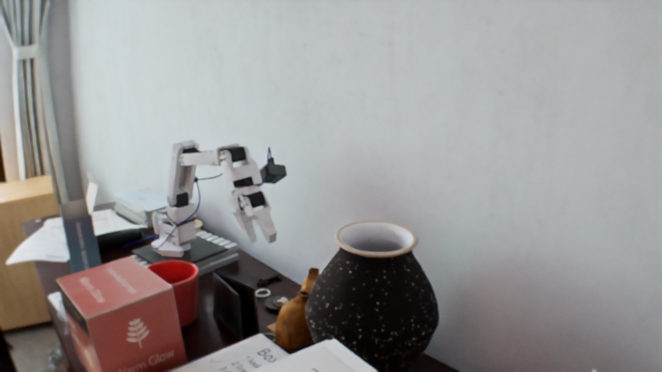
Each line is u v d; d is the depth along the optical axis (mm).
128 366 593
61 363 1849
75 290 608
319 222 911
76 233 928
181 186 962
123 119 1828
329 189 868
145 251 1011
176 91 1336
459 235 661
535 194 558
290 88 902
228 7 1028
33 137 2559
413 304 572
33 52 2431
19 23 2326
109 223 1307
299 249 983
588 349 527
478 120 602
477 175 620
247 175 815
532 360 596
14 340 2055
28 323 2139
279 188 997
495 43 559
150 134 1583
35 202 2081
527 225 574
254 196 799
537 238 565
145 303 604
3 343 1231
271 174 855
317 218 913
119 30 1712
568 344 549
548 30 501
